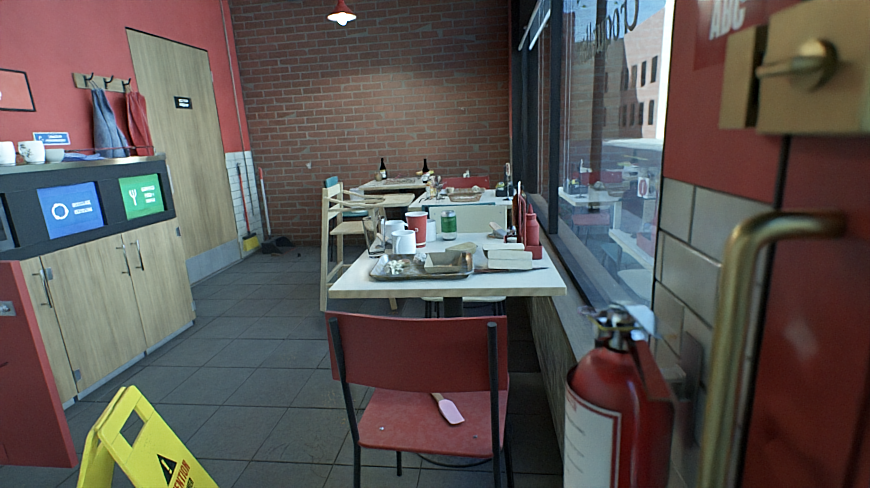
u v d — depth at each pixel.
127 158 2.372
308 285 3.585
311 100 4.512
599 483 0.523
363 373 0.959
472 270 1.316
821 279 0.323
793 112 0.307
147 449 1.052
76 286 2.072
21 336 1.414
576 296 1.560
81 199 2.129
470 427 1.078
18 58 2.380
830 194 0.313
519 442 1.659
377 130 4.506
